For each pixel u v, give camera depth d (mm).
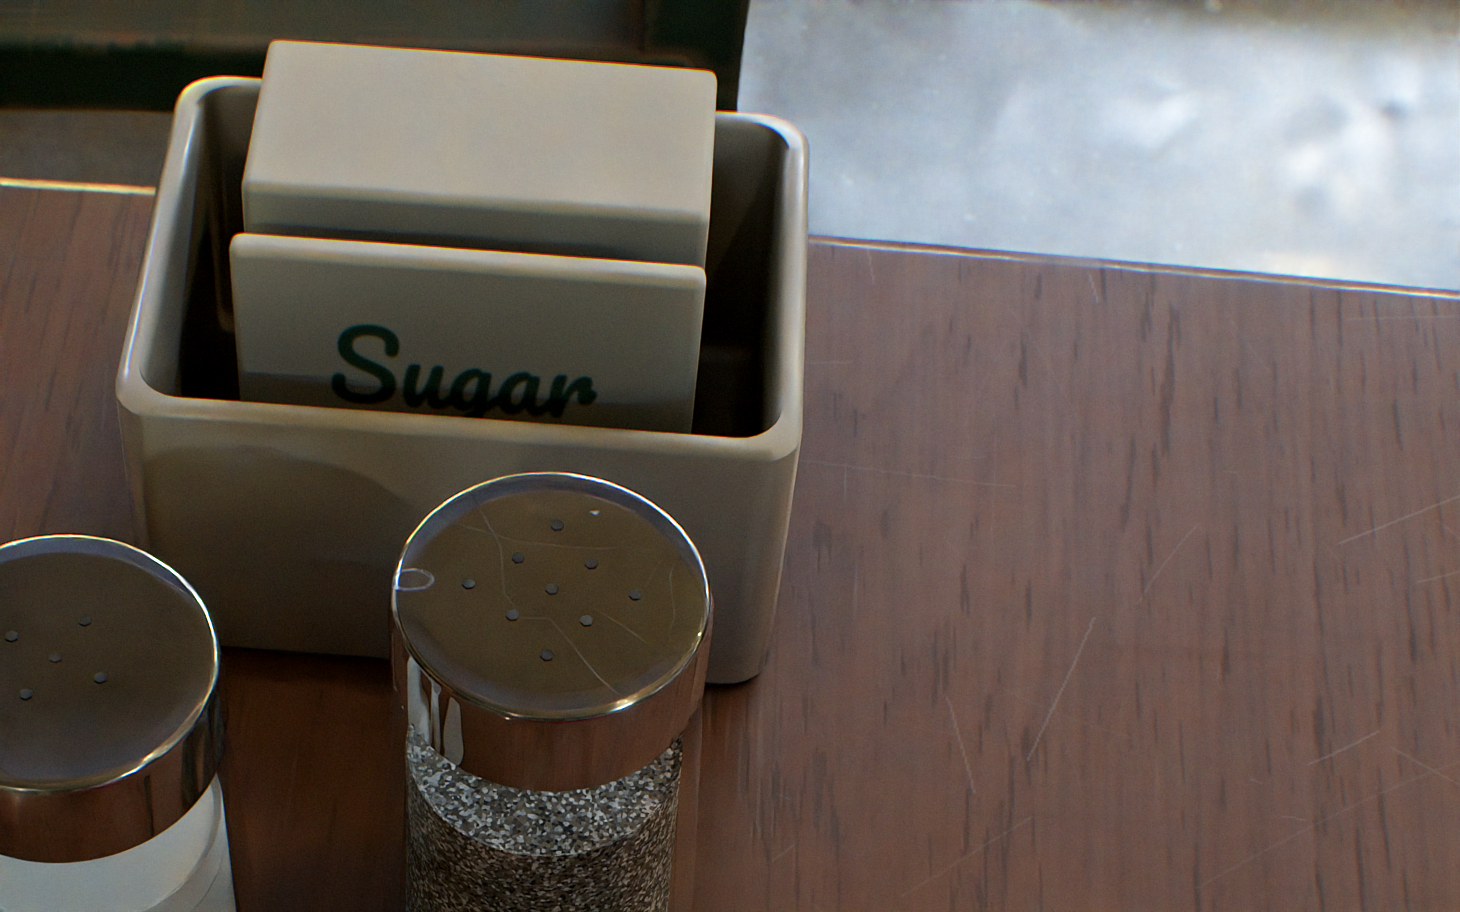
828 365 460
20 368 454
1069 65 1622
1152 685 427
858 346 462
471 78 401
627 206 388
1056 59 1625
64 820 328
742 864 408
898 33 1631
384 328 391
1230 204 1566
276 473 391
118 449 445
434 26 945
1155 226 1554
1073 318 468
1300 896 408
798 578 436
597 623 339
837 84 1606
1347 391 461
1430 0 1668
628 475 387
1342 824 415
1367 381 463
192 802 338
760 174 423
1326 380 462
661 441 383
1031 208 1558
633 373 395
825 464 449
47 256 467
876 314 466
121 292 463
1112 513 445
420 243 394
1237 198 1569
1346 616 436
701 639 339
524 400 401
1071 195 1565
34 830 329
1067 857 410
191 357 425
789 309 397
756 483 386
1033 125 1594
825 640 430
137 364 387
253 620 417
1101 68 1622
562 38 944
